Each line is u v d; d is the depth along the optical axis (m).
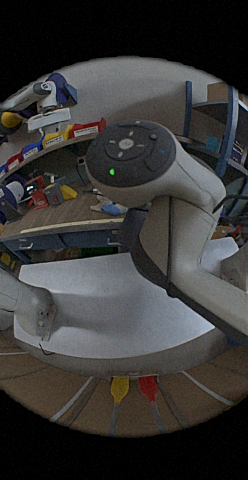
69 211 0.533
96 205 0.542
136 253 0.137
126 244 0.517
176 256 0.107
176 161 0.056
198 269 0.110
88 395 0.232
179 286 0.099
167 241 0.110
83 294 0.341
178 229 0.103
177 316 0.292
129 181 0.063
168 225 0.108
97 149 0.058
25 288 0.216
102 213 0.505
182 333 0.255
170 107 0.281
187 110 0.254
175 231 0.105
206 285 0.079
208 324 0.257
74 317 0.291
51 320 0.266
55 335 0.243
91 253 1.246
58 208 0.562
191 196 0.083
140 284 0.363
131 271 0.391
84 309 0.311
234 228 0.958
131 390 0.360
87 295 0.339
